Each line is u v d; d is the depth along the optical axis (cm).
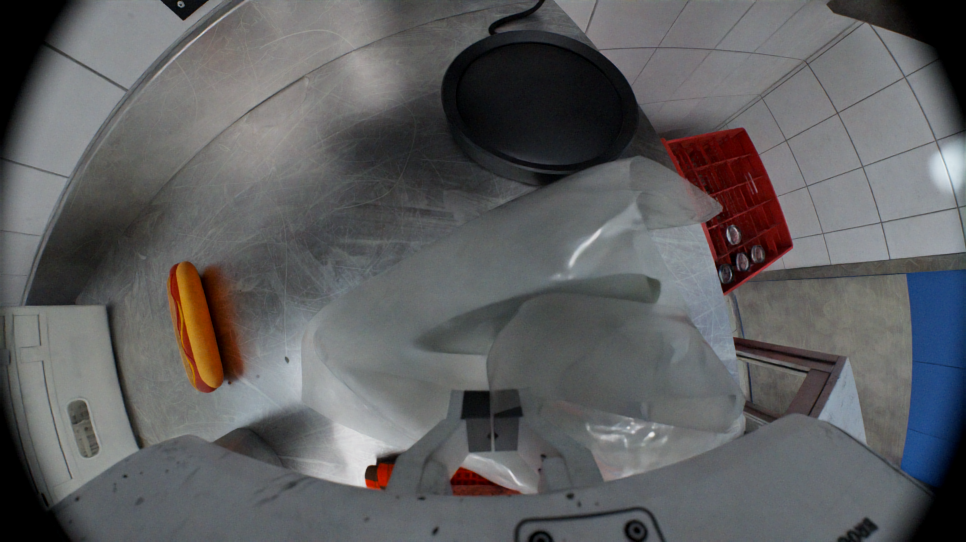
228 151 18.6
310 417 16.5
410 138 18.0
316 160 18.1
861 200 32.1
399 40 19.0
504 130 16.2
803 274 58.4
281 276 17.4
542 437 5.8
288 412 16.6
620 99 16.5
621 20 24.9
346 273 17.3
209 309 17.4
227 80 14.3
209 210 18.2
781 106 46.5
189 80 11.7
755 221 64.7
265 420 16.5
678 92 47.4
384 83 18.5
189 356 13.9
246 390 16.7
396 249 17.4
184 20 8.0
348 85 18.7
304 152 18.2
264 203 18.0
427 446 5.5
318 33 15.4
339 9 14.1
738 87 46.7
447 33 18.9
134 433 16.3
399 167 17.8
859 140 27.4
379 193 17.7
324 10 13.5
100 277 18.4
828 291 51.1
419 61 18.7
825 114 34.0
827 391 17.7
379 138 18.1
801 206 53.3
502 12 19.1
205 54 10.8
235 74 14.3
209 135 18.1
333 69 18.9
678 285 16.8
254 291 17.4
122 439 13.9
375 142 18.1
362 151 18.0
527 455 6.6
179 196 18.5
